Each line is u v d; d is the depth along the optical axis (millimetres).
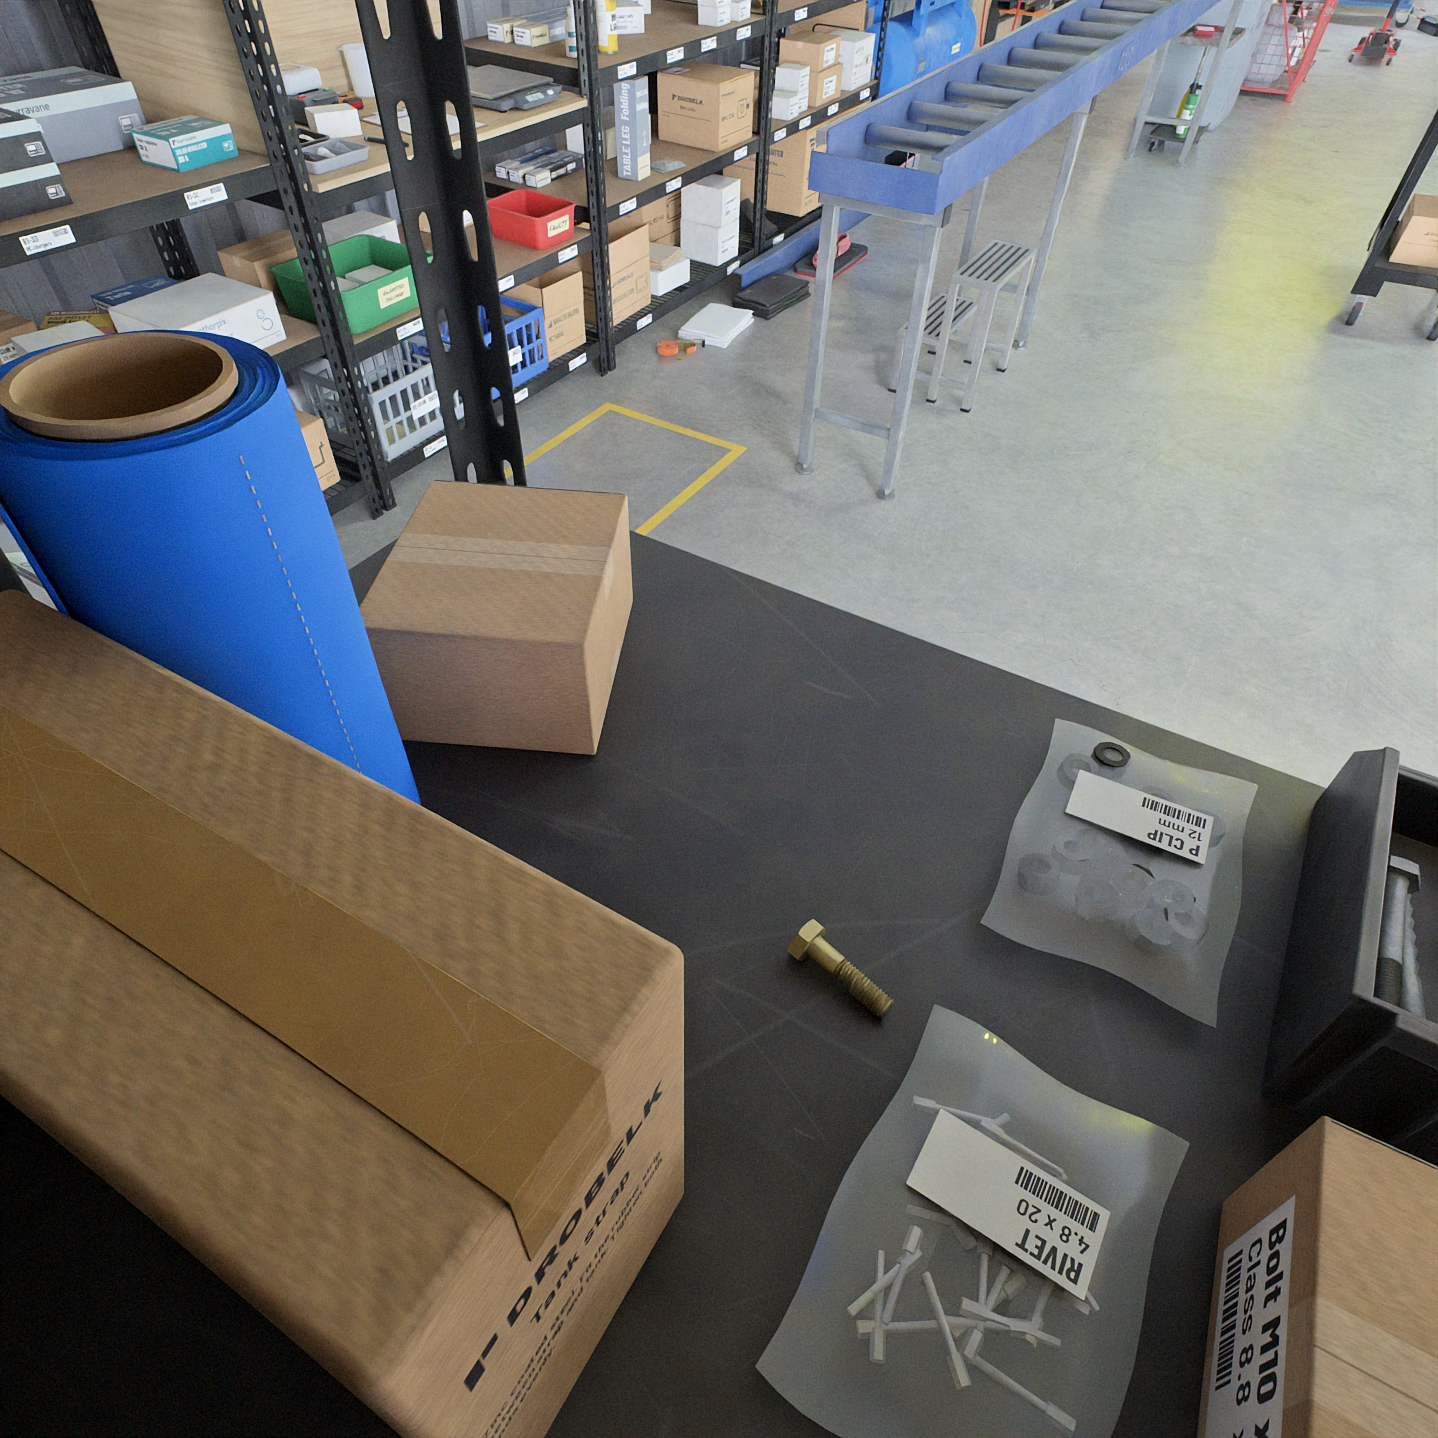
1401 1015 308
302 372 2889
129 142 2313
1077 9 3871
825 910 417
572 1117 192
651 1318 306
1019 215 5222
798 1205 331
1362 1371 240
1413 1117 332
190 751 260
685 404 3584
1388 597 2817
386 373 3325
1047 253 3738
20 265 2711
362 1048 201
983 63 3198
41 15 2559
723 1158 341
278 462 294
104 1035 202
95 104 2228
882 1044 373
